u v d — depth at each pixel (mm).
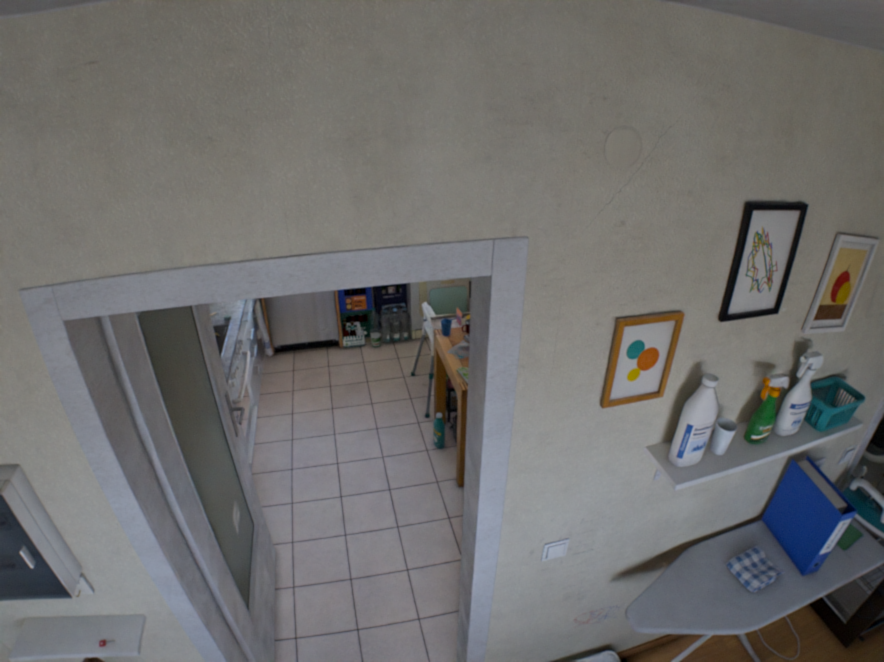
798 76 920
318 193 833
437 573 2527
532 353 1092
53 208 727
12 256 739
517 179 901
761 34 859
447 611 2325
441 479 3143
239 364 3111
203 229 813
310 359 4395
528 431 1200
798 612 2133
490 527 1329
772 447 1297
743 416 1398
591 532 1474
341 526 2799
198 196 786
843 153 1043
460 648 1795
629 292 1078
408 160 842
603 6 782
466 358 3003
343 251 885
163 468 1229
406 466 3246
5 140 654
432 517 2869
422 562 2589
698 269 1095
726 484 1555
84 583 1107
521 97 832
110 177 733
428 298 3765
